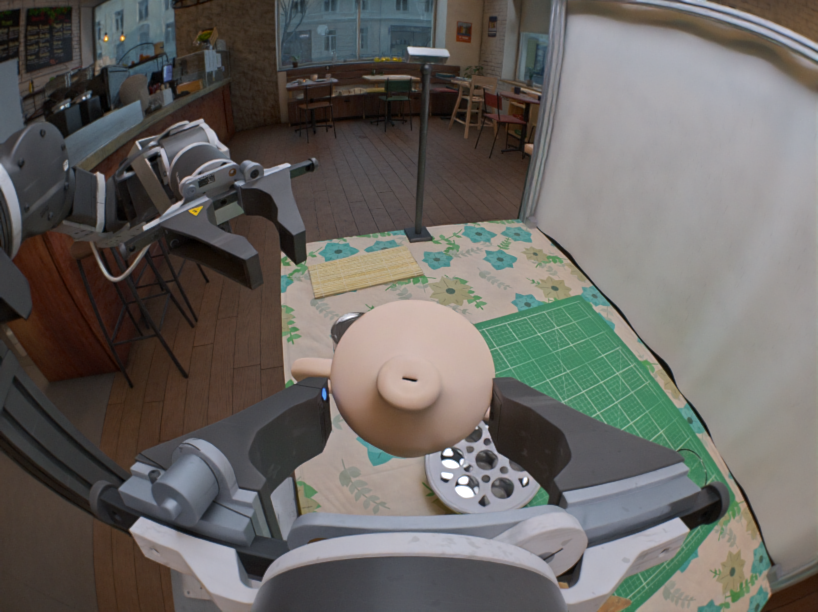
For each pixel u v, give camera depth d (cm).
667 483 6.3
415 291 74.2
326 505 40.8
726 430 41.5
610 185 67.1
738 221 37.2
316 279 74.5
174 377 135.8
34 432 13.3
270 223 239.5
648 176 55.1
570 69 65.7
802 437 23.5
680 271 52.2
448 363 12.9
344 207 257.7
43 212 16.2
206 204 20.8
